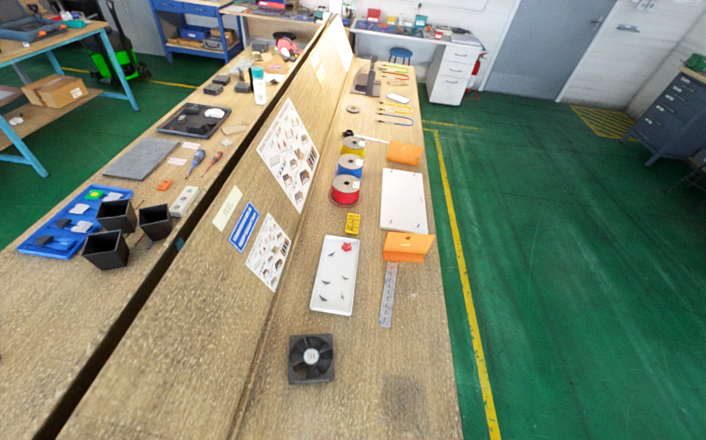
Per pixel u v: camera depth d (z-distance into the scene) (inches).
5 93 108.19
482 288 77.78
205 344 24.88
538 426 56.74
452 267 81.71
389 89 84.16
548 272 83.74
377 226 45.76
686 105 117.83
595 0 141.87
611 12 143.99
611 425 58.06
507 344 67.66
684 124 117.53
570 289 80.29
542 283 80.81
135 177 47.50
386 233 44.91
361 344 32.79
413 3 149.79
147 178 48.42
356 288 37.71
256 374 29.69
